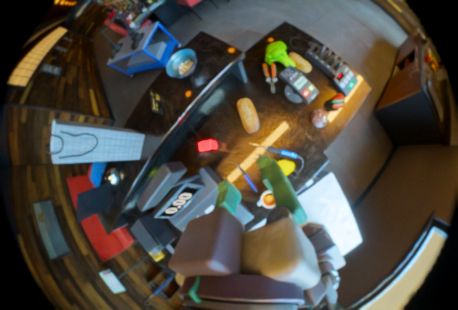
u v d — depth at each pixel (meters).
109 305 0.593
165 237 0.620
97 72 2.476
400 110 0.607
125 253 1.558
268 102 0.554
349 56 1.093
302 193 0.617
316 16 1.154
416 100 0.344
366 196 1.023
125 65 2.118
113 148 0.360
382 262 0.347
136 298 1.021
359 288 0.345
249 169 0.578
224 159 0.606
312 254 0.057
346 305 0.300
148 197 0.304
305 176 0.517
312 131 0.630
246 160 0.581
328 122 0.605
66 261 0.569
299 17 1.234
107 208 0.577
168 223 0.698
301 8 1.202
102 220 0.628
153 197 0.306
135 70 1.725
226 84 0.601
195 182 0.507
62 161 0.191
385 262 0.321
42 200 0.704
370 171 1.089
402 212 0.448
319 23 1.159
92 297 0.490
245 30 1.455
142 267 1.585
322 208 0.580
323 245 0.420
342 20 1.023
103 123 1.934
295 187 0.528
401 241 0.302
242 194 0.587
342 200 0.549
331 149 1.241
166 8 1.404
